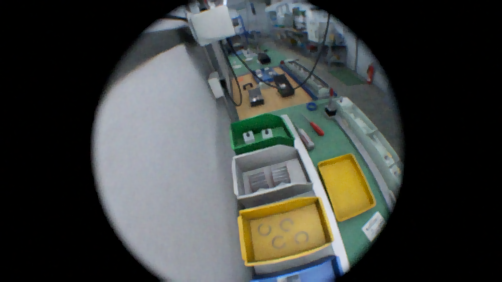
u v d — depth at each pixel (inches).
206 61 20.79
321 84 34.00
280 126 18.63
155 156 5.80
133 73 4.68
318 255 8.57
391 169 14.76
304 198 9.76
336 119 26.13
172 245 4.77
